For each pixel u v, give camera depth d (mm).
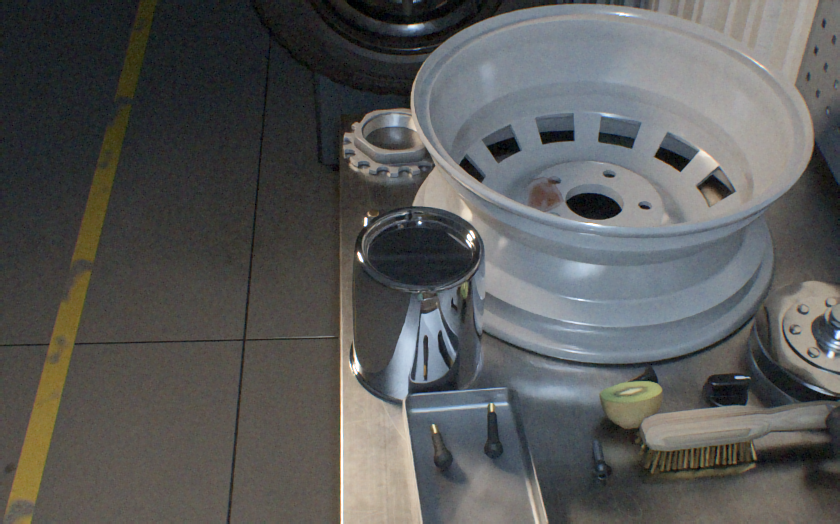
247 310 2491
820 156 1427
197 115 3035
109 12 3428
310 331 2441
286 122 3020
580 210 1336
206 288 2534
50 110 3037
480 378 1134
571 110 1383
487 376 1136
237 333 2432
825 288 1196
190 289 2531
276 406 2282
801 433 1090
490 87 1322
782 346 1131
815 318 1152
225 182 2821
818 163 1415
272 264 2599
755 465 1059
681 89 1330
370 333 1067
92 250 2620
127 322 2449
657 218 1253
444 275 1041
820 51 1396
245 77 3178
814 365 1112
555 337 1157
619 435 1083
